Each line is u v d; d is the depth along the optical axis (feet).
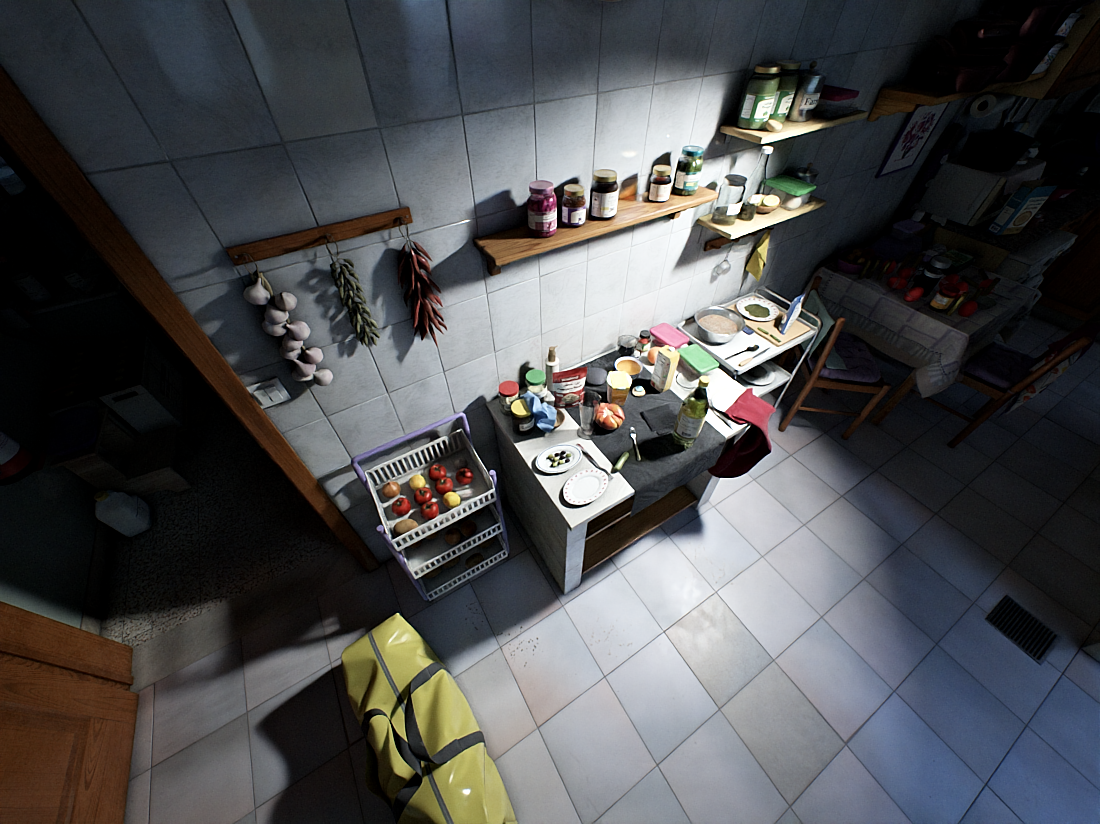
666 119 4.327
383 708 4.590
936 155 7.694
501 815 4.269
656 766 4.962
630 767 4.956
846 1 4.590
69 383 7.066
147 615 6.197
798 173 5.698
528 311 4.976
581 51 3.489
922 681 5.499
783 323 6.498
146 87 2.394
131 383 7.135
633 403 5.526
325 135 2.955
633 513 5.010
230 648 5.882
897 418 8.614
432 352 4.614
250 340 3.542
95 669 5.169
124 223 2.695
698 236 5.751
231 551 6.857
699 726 5.212
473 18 2.978
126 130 2.455
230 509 7.388
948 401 8.920
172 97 2.469
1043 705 5.306
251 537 7.020
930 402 8.907
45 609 5.468
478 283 4.370
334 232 3.316
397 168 3.316
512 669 5.658
